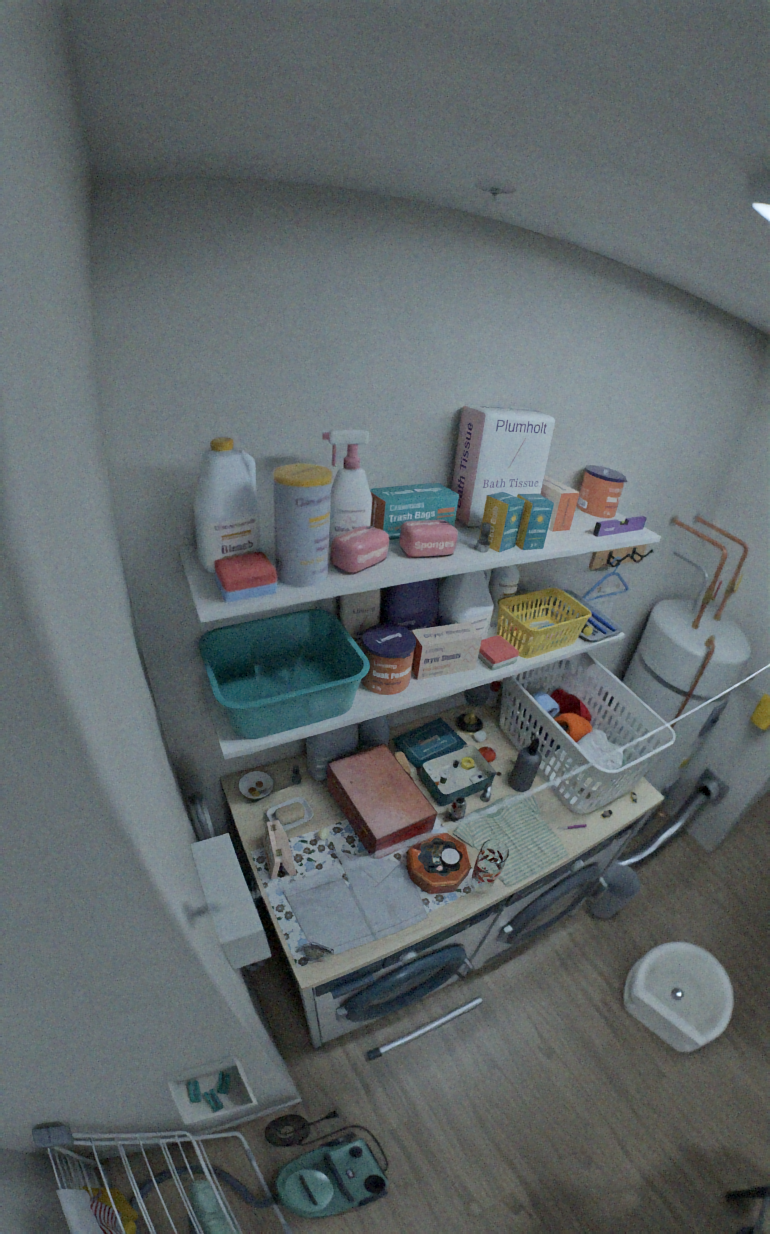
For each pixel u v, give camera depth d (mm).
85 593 351
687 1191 1029
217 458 861
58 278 299
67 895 293
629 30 169
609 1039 1616
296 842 1343
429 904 1226
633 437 1522
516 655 1400
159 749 885
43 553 218
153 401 853
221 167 600
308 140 499
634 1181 1108
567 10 165
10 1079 434
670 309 1278
